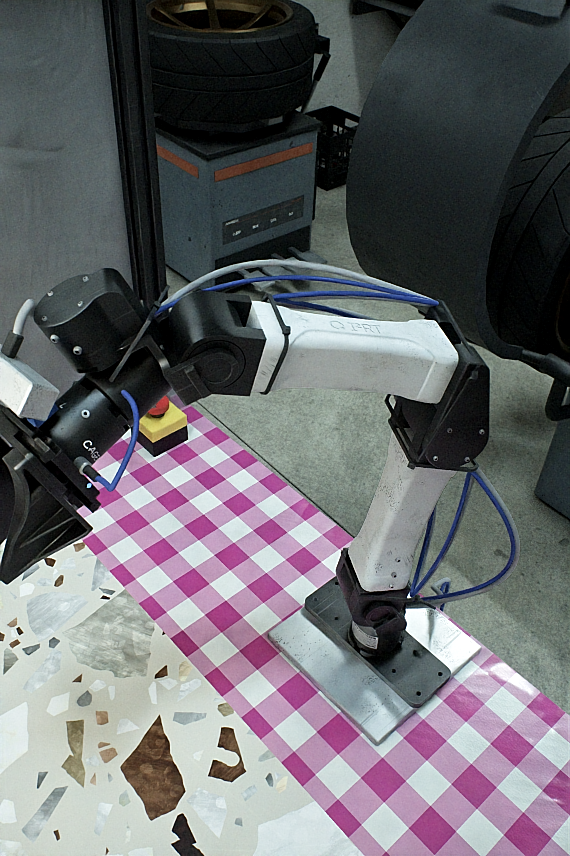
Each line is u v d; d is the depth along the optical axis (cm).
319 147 399.0
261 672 98.1
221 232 306.3
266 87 275.5
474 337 184.4
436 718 94.2
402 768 89.5
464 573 222.7
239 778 88.0
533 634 208.1
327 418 271.7
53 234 111.2
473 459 77.7
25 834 82.8
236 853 82.1
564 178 193.1
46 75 99.1
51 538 63.4
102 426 61.7
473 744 91.9
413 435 79.1
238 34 265.5
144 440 126.6
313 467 253.2
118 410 63.5
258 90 274.6
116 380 62.2
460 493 246.5
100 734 91.3
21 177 103.4
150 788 86.8
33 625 102.1
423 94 162.3
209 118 277.6
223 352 60.7
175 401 134.2
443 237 165.7
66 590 106.4
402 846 83.2
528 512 241.3
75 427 60.9
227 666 98.6
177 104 276.8
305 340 64.0
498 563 225.9
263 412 273.1
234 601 106.1
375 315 321.6
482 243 158.8
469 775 89.1
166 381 64.1
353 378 67.8
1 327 113.6
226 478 123.6
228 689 96.2
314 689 96.6
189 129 289.8
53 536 63.4
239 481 123.2
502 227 201.2
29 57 96.4
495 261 204.9
